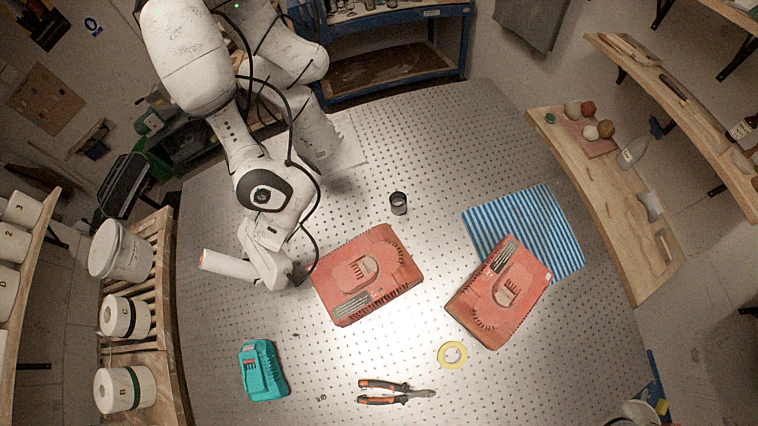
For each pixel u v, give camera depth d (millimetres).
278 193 434
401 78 1785
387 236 607
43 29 595
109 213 1089
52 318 444
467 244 641
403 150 789
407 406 495
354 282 533
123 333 503
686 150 436
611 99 695
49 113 1029
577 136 773
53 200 431
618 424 495
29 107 867
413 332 573
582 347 467
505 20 997
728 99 253
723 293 353
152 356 561
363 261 566
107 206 1127
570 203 636
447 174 733
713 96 292
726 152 250
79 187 1829
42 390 311
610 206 656
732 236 321
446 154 763
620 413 574
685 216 492
